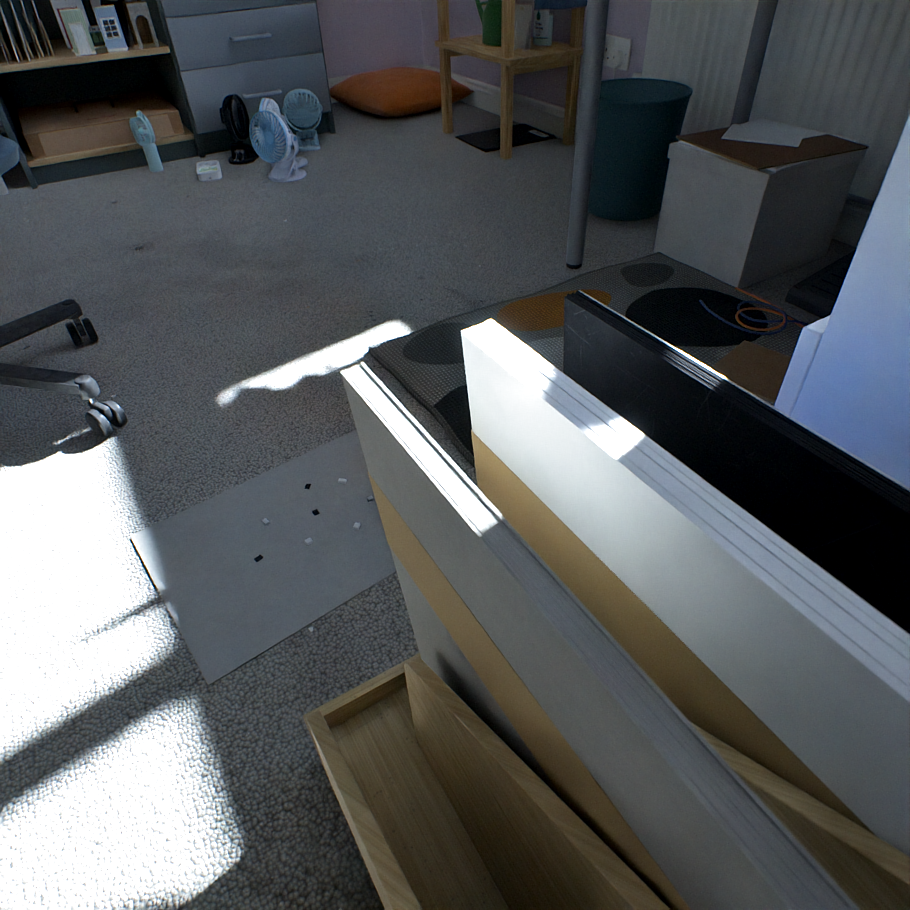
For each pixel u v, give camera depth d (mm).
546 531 458
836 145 1369
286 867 606
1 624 822
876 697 246
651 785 242
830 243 1613
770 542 289
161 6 2020
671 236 1541
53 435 1115
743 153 1346
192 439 1096
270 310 1434
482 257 1611
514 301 1408
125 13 2079
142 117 2108
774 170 1282
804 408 510
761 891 199
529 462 433
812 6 1418
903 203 395
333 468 1025
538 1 1866
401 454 360
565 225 1750
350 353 1288
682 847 242
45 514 970
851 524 333
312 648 782
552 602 269
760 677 307
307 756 684
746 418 366
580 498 390
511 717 402
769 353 1222
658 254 1567
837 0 1368
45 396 1206
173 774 674
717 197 1394
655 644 386
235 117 2207
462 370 1218
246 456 1058
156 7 2039
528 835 392
